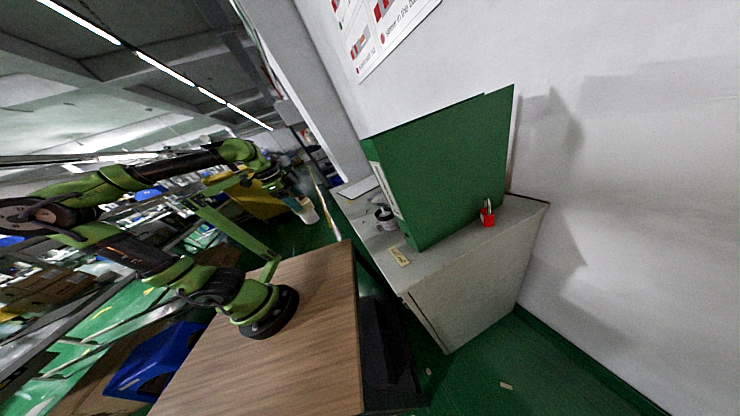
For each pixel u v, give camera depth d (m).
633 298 0.380
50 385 1.466
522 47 0.292
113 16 1.901
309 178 6.046
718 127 0.198
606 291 0.422
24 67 1.811
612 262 0.373
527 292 0.696
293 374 0.371
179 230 1.891
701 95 0.195
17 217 0.231
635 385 0.518
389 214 0.461
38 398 1.385
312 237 2.258
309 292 0.559
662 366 0.416
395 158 0.246
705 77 0.188
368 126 1.046
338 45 0.782
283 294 0.526
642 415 0.548
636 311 0.391
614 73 0.233
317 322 0.459
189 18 2.238
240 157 0.381
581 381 0.640
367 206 0.686
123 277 1.188
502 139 0.324
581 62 0.251
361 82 0.806
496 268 0.470
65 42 1.984
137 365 0.863
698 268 0.274
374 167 0.276
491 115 0.284
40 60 1.835
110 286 1.117
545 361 0.709
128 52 2.360
